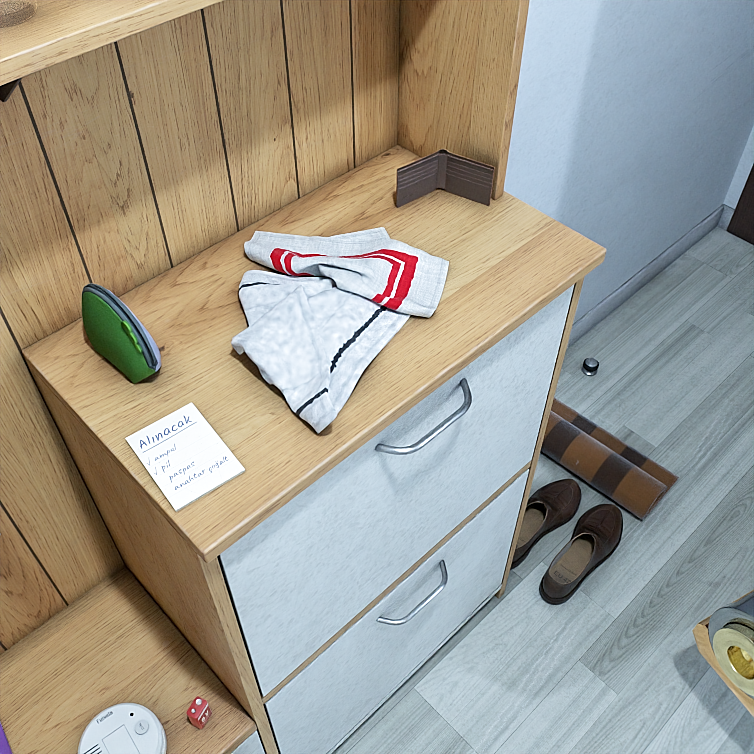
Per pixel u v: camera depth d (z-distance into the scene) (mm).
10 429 939
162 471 776
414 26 1001
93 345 875
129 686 1130
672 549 1785
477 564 1440
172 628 1186
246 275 942
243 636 925
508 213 1045
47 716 1102
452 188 1066
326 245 996
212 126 902
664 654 1628
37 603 1154
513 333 978
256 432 811
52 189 805
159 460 784
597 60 1475
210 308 929
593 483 1859
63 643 1170
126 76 793
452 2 936
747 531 1815
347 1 939
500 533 1434
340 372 837
